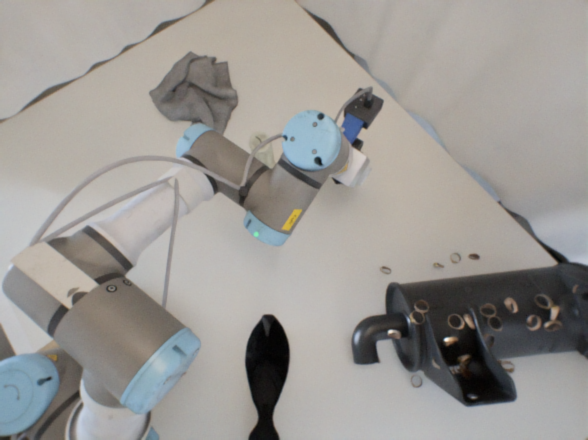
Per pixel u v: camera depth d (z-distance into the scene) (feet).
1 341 4.522
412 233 2.096
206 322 1.950
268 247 2.075
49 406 1.215
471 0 1.509
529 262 2.041
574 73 1.350
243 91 2.401
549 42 1.354
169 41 2.532
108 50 2.426
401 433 1.783
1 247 2.083
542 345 1.502
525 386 1.845
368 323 1.668
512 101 1.636
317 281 2.014
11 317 1.973
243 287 2.006
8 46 2.050
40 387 1.200
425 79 2.032
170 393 1.844
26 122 2.337
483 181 3.037
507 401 1.227
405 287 1.658
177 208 1.081
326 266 2.040
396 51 2.118
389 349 1.903
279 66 2.462
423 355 1.490
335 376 1.864
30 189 2.193
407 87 2.191
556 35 1.319
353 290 1.998
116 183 2.202
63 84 5.697
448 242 2.079
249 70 2.453
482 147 1.989
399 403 1.824
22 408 1.181
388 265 2.040
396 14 1.902
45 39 2.109
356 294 1.991
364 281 2.013
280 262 2.048
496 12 1.482
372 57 2.339
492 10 1.488
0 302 1.997
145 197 1.056
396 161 2.238
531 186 1.885
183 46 2.518
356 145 1.499
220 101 2.369
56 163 2.246
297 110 2.354
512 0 1.402
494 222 2.114
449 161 2.236
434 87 2.047
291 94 2.392
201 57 2.350
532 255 2.053
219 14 2.604
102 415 0.892
